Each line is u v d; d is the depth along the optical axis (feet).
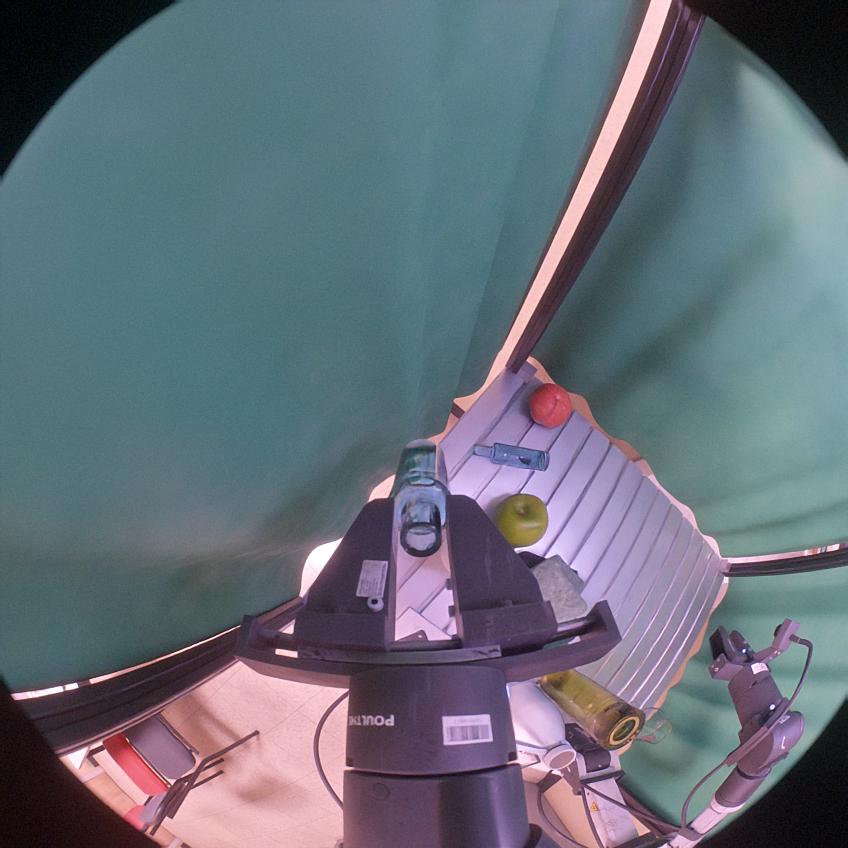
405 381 0.751
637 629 1.540
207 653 0.581
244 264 0.250
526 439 1.935
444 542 1.627
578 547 1.768
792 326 0.556
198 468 0.332
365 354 0.563
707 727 0.699
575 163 0.583
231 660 0.639
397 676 0.237
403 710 0.203
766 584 1.171
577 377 1.881
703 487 1.547
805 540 0.829
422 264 0.449
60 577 0.166
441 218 0.461
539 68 0.224
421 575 1.638
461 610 0.349
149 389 0.210
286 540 0.822
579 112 0.388
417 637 1.469
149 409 0.218
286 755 2.474
